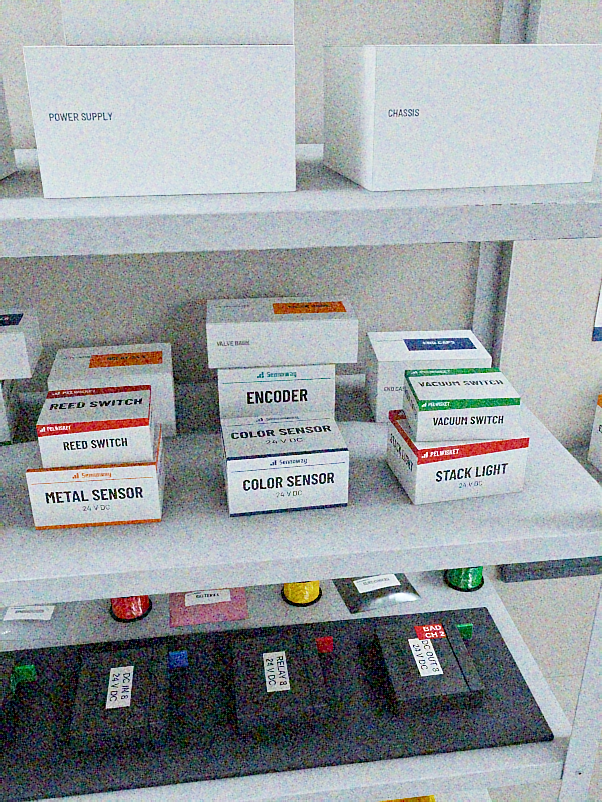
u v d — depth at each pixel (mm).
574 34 1040
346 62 726
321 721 981
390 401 1018
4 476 905
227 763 931
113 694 990
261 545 778
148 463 790
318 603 1213
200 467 923
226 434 848
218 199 659
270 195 675
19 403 1062
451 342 1052
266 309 994
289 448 818
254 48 638
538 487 879
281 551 769
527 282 1183
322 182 739
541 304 1202
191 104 649
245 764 930
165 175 670
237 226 616
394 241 639
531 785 1685
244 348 962
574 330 1229
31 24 951
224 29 641
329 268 1133
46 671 1069
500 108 685
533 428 1014
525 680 1065
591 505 844
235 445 825
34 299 1095
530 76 679
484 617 1167
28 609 1178
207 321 951
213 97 649
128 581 747
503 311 1144
